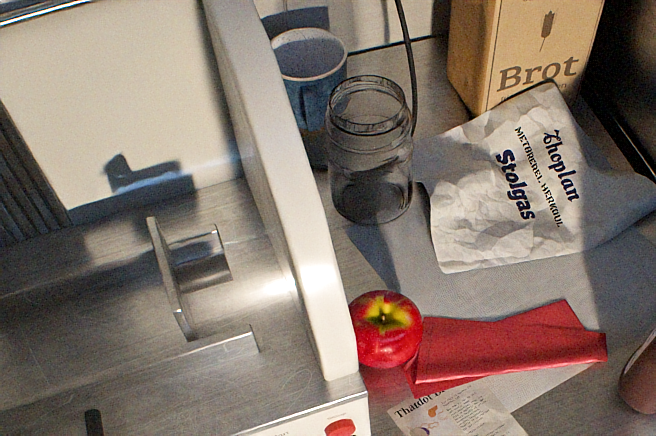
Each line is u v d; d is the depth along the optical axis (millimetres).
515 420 786
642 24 839
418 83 987
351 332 561
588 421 790
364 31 989
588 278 865
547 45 861
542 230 883
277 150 479
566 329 831
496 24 803
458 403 792
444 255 864
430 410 787
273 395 601
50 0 459
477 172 897
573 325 835
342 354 577
